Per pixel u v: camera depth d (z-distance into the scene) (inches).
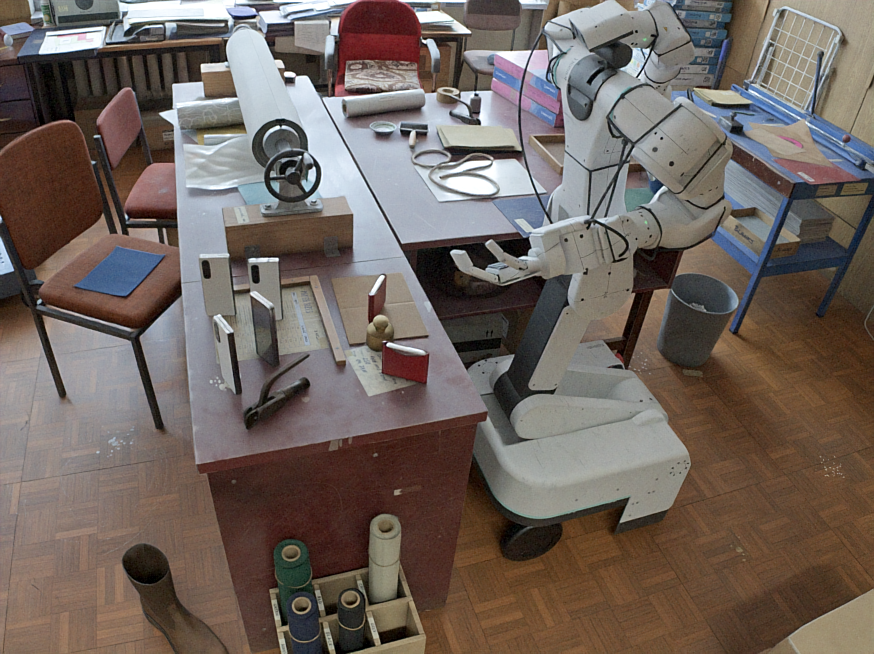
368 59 141.53
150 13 132.95
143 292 82.07
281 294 57.76
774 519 84.30
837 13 120.53
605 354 84.44
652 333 113.75
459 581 74.57
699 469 90.37
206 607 69.23
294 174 61.70
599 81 50.22
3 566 69.75
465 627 70.23
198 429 48.59
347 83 132.34
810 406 102.20
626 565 77.70
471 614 71.48
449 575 67.83
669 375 105.46
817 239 115.66
